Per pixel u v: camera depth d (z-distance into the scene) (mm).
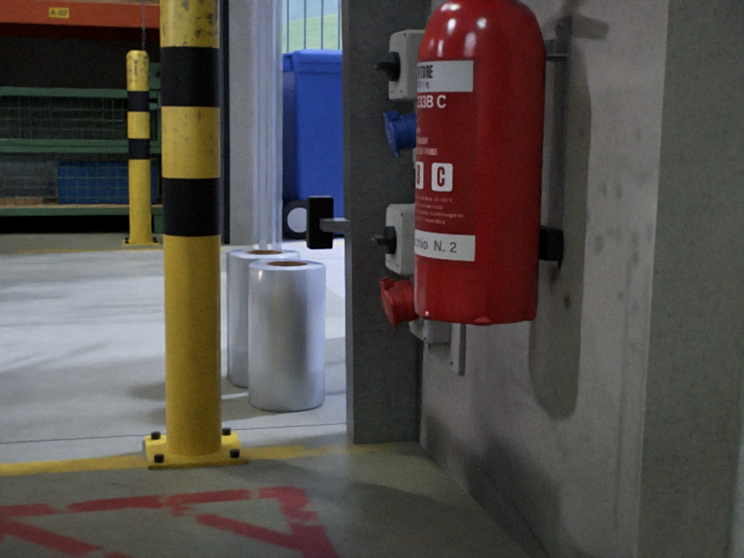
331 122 5157
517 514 1483
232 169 4898
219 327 1832
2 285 3662
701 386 1132
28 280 3781
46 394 2247
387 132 1703
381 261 1894
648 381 1115
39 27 5827
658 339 1111
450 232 1239
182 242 1771
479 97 1205
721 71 1081
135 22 5072
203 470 1780
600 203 1211
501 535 1521
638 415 1134
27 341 2767
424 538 1505
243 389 2314
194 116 1740
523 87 1215
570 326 1297
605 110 1194
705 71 1076
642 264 1118
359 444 1936
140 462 1816
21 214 5155
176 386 1814
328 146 5178
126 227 5626
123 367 2498
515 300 1253
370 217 1876
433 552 1457
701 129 1085
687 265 1106
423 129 1256
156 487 1695
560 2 1305
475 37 1199
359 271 1887
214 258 1800
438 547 1475
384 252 1893
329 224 1875
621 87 1155
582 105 1251
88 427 2014
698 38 1068
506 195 1226
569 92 1286
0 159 5780
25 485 1694
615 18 1165
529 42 1215
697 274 1110
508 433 1510
